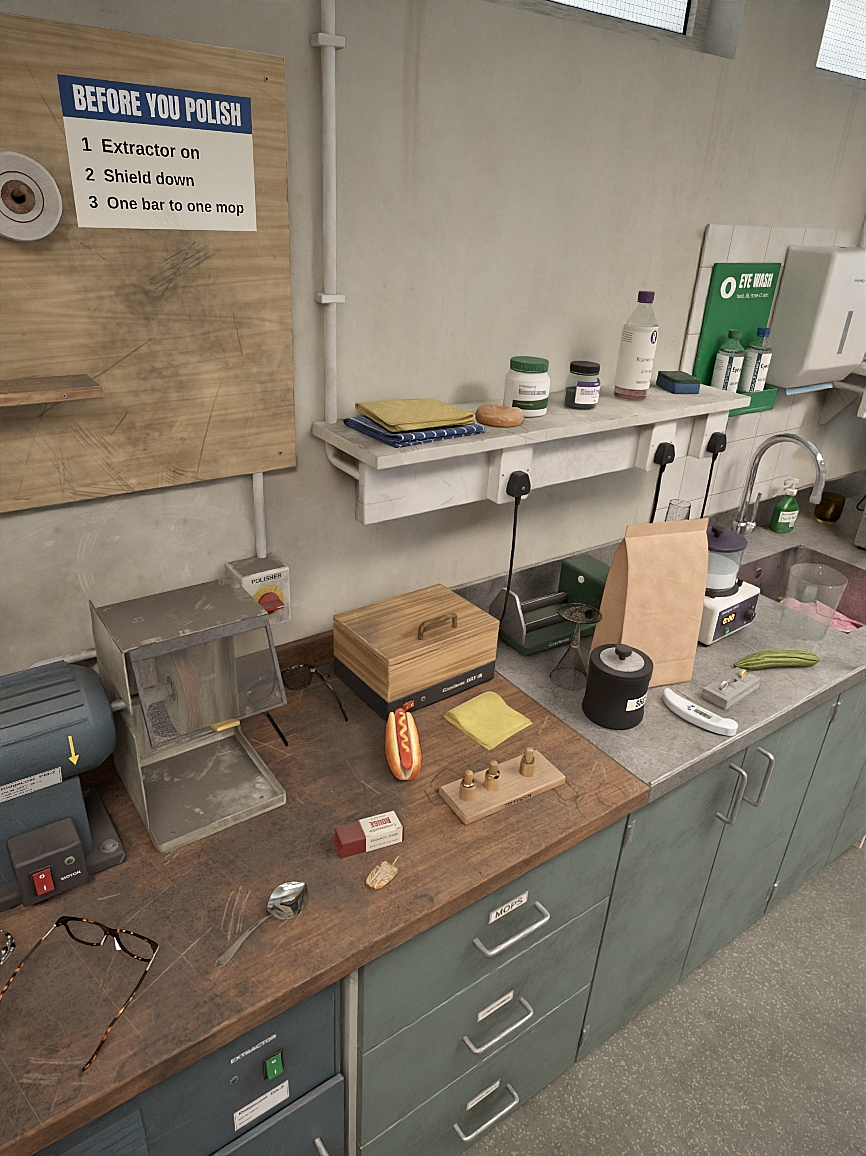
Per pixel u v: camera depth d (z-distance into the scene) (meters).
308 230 1.213
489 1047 1.297
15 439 1.066
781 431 2.248
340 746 1.336
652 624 1.483
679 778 1.336
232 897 1.042
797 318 1.941
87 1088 0.815
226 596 1.125
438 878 1.089
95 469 1.144
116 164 1.008
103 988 0.916
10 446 1.065
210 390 1.199
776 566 2.228
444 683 1.449
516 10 1.273
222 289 1.150
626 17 1.527
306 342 1.285
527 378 1.417
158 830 1.137
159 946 0.970
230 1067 0.993
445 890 1.071
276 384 1.259
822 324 1.917
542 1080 1.587
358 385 1.375
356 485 1.446
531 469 1.475
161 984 0.924
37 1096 0.805
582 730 1.412
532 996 1.402
